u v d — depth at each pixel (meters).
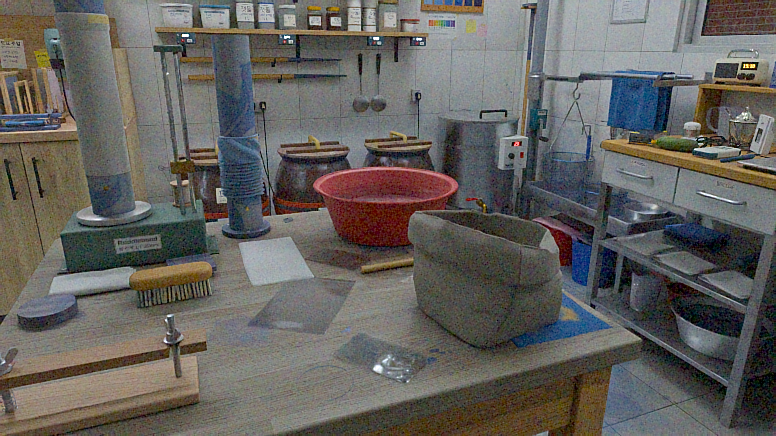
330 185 1.244
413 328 0.788
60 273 0.966
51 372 0.569
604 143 2.078
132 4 2.582
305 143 2.870
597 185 2.982
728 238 2.143
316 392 0.640
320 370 0.684
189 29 2.524
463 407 0.714
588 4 2.894
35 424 0.560
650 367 2.058
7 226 2.140
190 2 2.675
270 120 3.002
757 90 1.967
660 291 2.350
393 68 3.189
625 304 2.227
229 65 1.051
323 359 0.708
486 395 0.675
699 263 1.945
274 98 2.974
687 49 2.389
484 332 0.727
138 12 2.602
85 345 0.737
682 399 1.871
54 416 0.572
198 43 2.744
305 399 0.627
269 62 2.906
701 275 1.830
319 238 1.158
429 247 0.785
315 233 1.189
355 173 1.310
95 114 0.930
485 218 0.883
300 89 3.014
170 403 0.605
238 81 1.066
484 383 0.667
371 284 0.934
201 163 2.450
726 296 1.692
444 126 3.023
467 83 3.410
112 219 0.967
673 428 1.728
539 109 3.117
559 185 3.123
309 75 2.946
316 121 3.104
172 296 0.863
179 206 1.088
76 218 1.014
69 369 0.575
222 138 1.102
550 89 3.271
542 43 3.048
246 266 1.002
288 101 3.008
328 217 1.303
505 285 0.713
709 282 1.788
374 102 3.187
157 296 0.852
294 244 1.120
